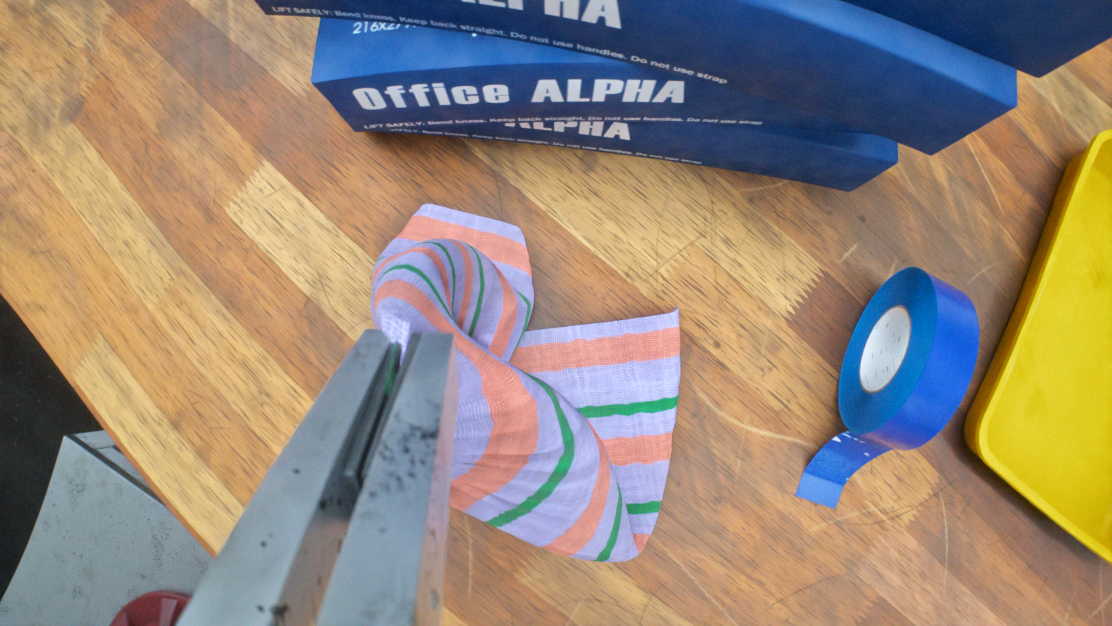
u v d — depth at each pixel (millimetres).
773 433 335
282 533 61
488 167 346
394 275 136
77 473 500
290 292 339
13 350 1159
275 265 340
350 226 343
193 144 346
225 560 56
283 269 340
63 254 339
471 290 247
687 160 342
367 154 346
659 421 326
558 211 344
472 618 325
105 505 498
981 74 167
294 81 350
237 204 343
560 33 215
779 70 202
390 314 101
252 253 341
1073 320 341
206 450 330
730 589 328
